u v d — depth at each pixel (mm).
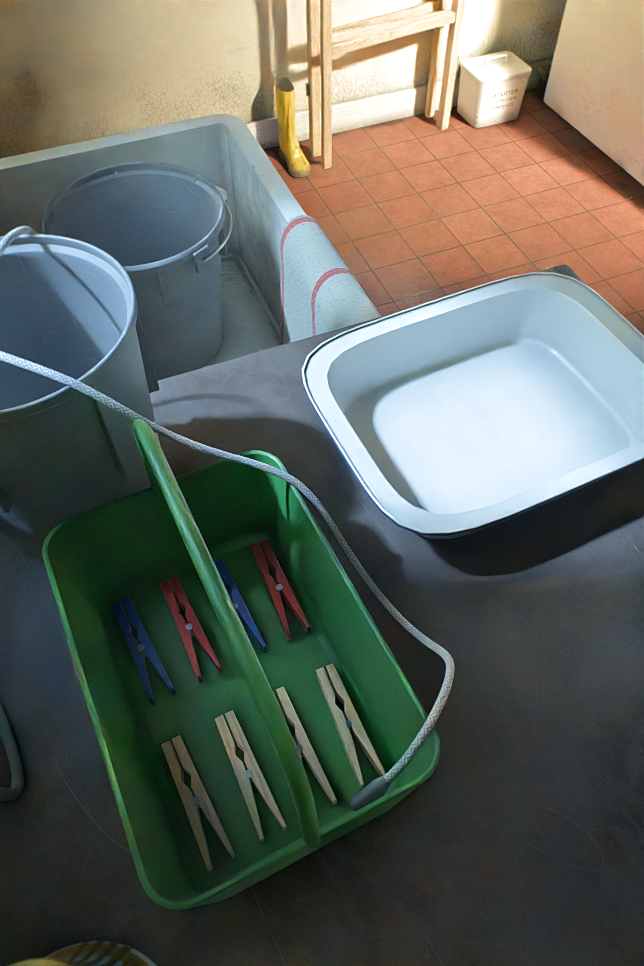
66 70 2098
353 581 489
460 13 2269
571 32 2367
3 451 385
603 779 413
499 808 404
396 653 458
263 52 2272
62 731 431
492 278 2089
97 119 2235
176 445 560
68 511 445
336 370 549
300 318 945
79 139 2260
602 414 570
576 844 393
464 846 393
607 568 493
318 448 557
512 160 2454
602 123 2366
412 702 357
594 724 431
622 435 557
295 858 359
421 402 580
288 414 578
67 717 436
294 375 603
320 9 2046
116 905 378
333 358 542
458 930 370
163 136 1053
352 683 439
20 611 478
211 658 443
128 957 354
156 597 479
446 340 591
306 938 369
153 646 458
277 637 461
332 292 829
